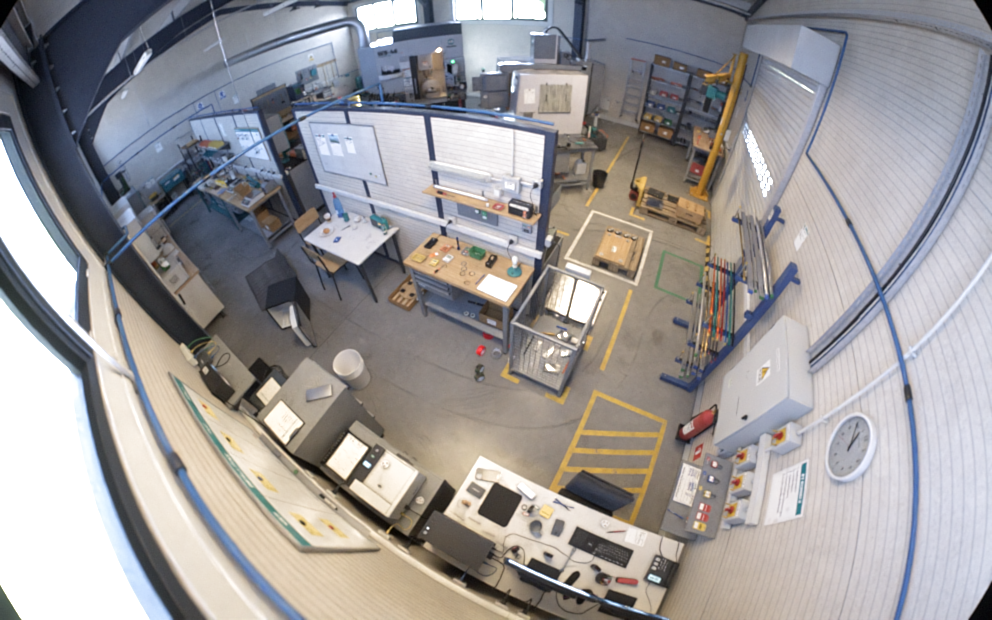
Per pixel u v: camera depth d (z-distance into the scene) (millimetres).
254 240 5032
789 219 2103
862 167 1063
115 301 855
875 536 417
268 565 539
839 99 1262
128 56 2065
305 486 1549
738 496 1471
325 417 2059
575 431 2973
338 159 3445
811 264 1619
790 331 1486
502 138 2337
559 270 3060
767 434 1482
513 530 1833
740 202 3564
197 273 3283
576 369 3398
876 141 891
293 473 1605
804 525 833
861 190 1083
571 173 5577
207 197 6207
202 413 1137
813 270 1577
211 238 5228
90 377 432
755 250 2181
